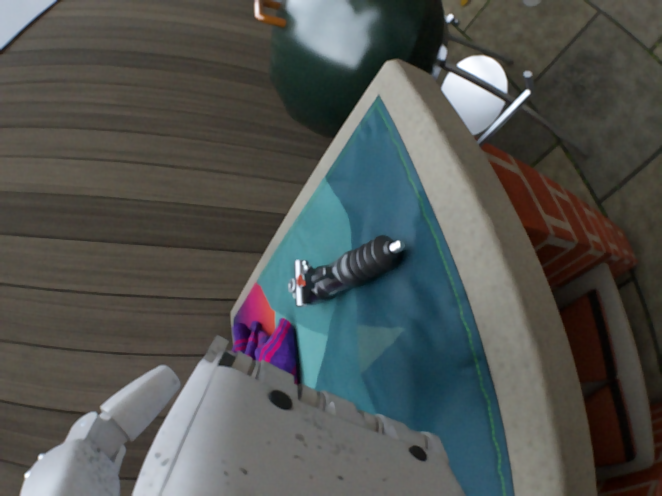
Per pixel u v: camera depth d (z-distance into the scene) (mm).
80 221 531
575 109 715
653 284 511
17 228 448
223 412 53
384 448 68
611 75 577
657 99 455
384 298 189
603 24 547
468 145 167
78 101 652
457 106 823
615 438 295
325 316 251
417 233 169
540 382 101
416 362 160
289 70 523
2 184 458
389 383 177
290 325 297
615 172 619
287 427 58
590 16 580
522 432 100
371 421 86
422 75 201
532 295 121
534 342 108
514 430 104
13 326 374
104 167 611
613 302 367
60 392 375
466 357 132
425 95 178
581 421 98
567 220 297
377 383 187
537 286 127
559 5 672
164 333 519
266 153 851
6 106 525
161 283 560
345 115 541
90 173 587
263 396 65
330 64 467
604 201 657
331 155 263
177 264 593
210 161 754
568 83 721
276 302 352
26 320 394
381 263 168
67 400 375
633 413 292
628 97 542
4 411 296
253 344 357
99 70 736
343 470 53
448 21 569
